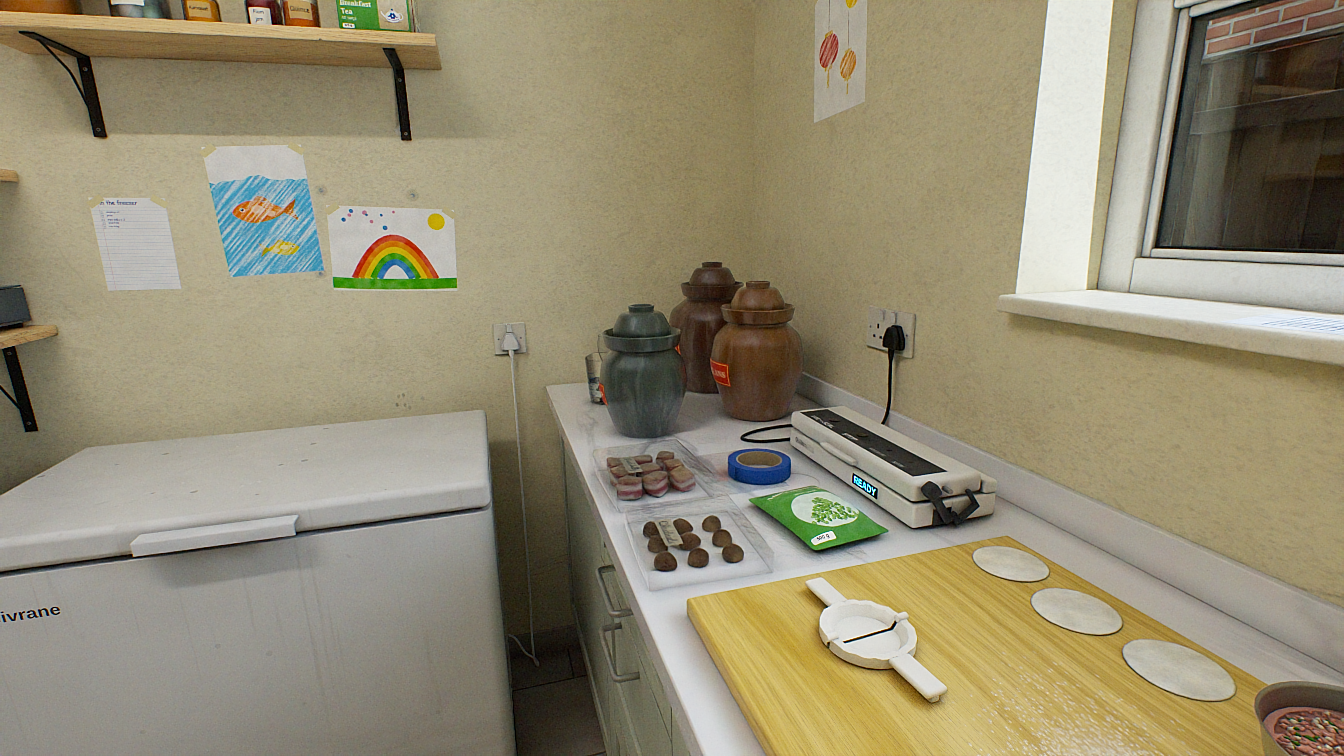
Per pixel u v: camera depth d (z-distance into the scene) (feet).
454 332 5.572
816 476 3.628
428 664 4.100
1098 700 1.802
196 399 5.119
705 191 5.919
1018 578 2.414
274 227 4.994
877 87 4.076
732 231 6.086
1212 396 2.329
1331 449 2.004
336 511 3.698
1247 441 2.232
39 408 4.827
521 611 6.385
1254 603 2.199
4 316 4.383
